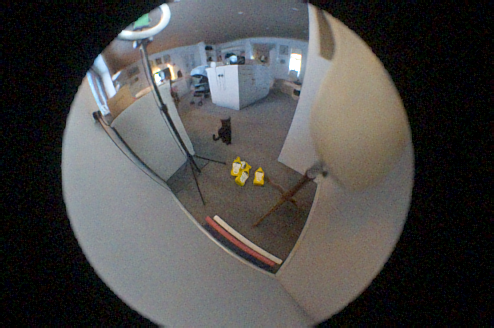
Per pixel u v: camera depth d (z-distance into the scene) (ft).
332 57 0.264
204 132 4.865
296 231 2.219
